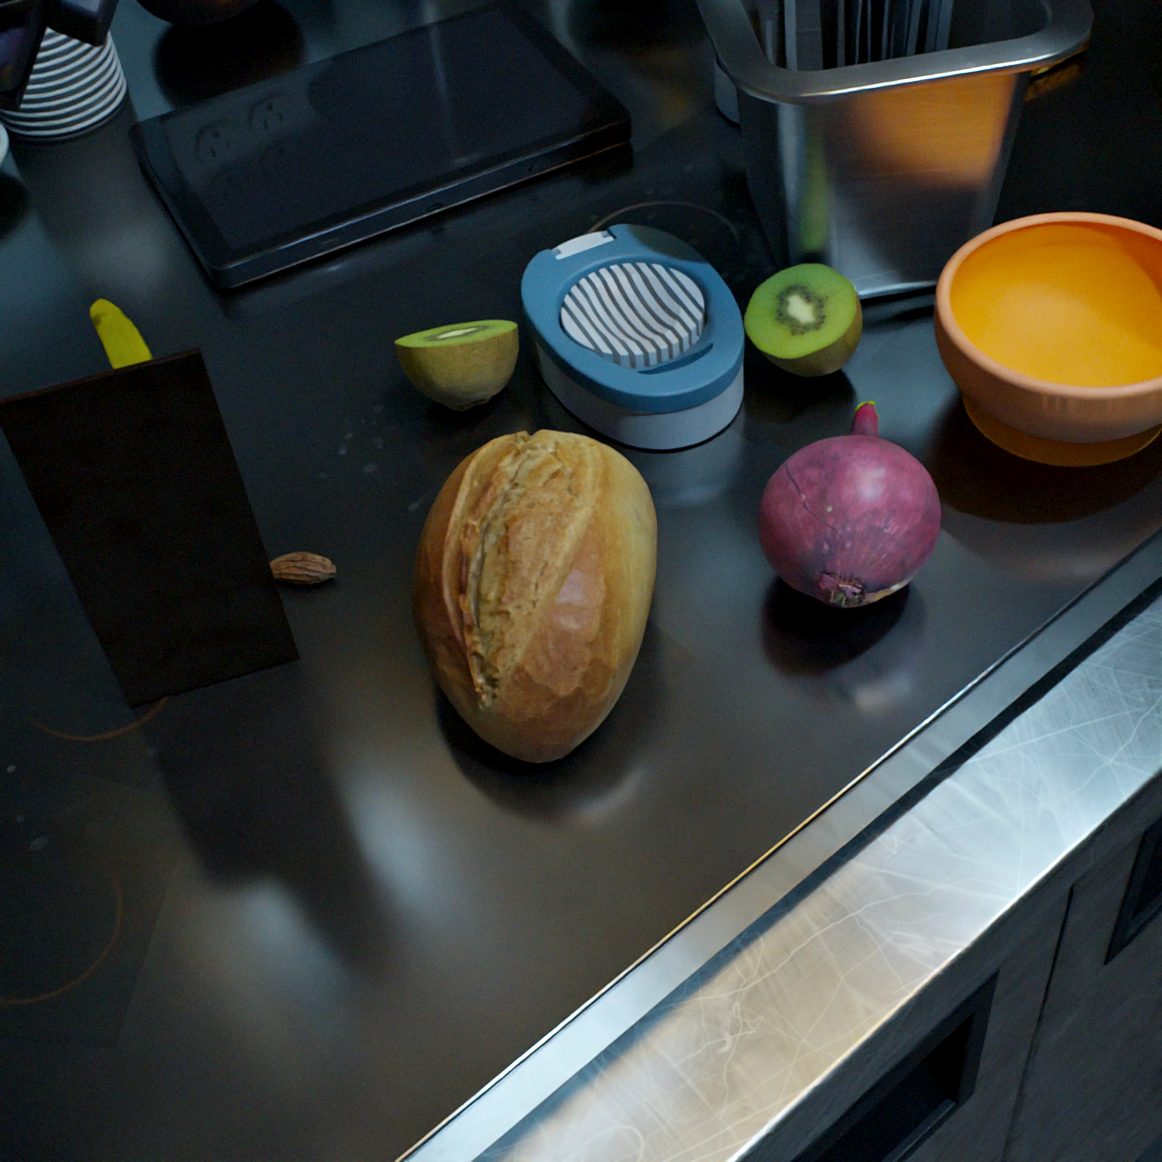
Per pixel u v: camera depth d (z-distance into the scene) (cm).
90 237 93.8
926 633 70.8
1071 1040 94.7
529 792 67.2
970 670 69.3
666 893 63.7
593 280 82.4
